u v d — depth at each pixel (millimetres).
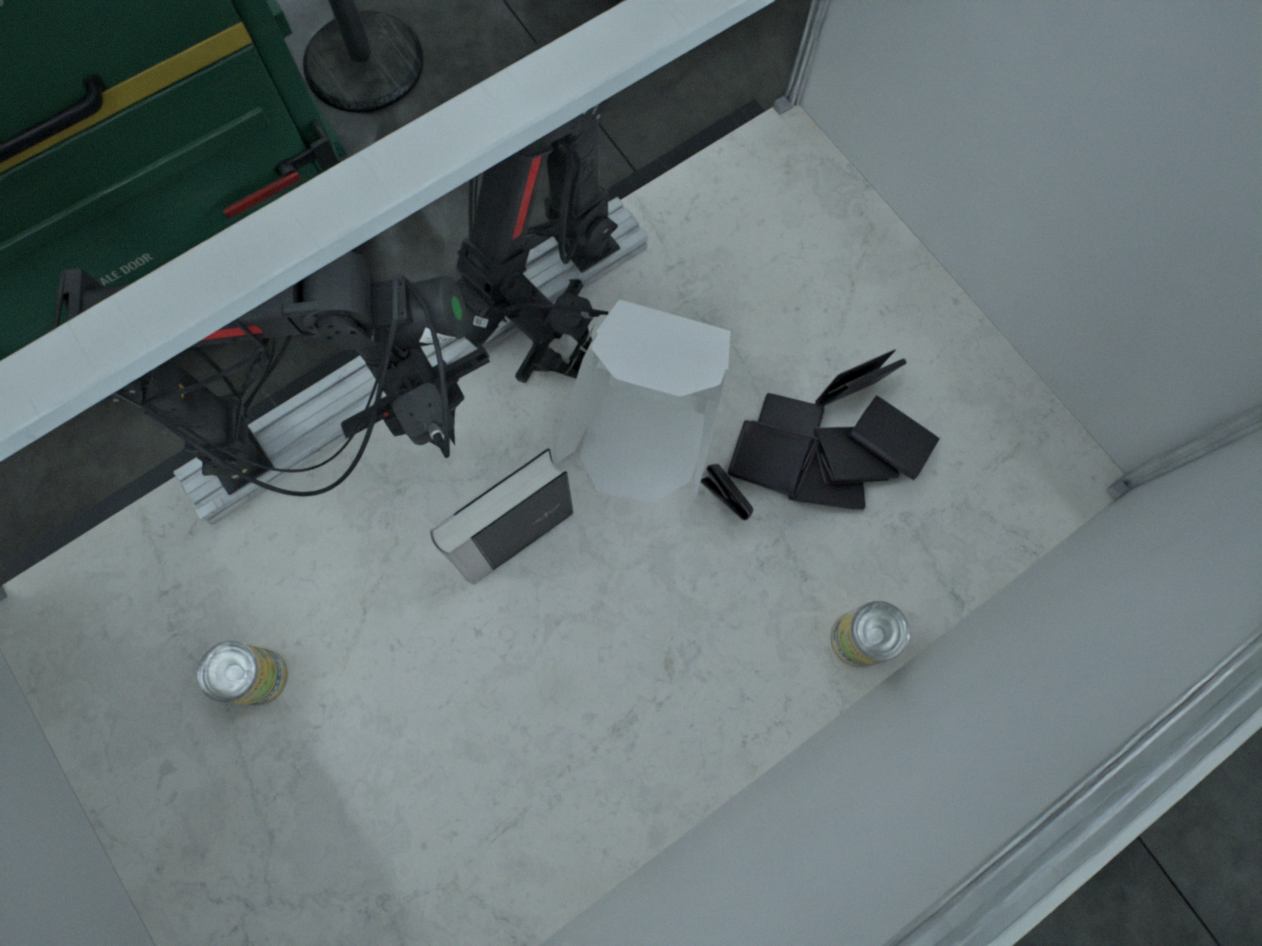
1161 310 1085
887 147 1353
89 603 1247
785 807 906
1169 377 1136
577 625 1249
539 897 1155
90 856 1124
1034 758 545
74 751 1193
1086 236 1119
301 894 1151
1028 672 743
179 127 1673
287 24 1691
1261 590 540
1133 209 1034
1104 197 1060
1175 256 1022
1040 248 1201
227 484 1248
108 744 1197
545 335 1260
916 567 1278
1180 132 927
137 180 1701
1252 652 408
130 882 1151
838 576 1273
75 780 1184
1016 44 1040
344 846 1167
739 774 1199
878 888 522
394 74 2509
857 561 1279
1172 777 392
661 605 1258
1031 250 1218
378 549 1273
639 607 1257
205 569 1262
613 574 1269
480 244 1106
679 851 1084
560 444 1175
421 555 1272
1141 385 1186
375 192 447
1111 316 1161
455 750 1202
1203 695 403
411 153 453
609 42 473
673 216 1423
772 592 1265
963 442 1329
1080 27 955
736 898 712
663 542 1282
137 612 1244
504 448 1316
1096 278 1146
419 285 881
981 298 1370
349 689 1221
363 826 1174
